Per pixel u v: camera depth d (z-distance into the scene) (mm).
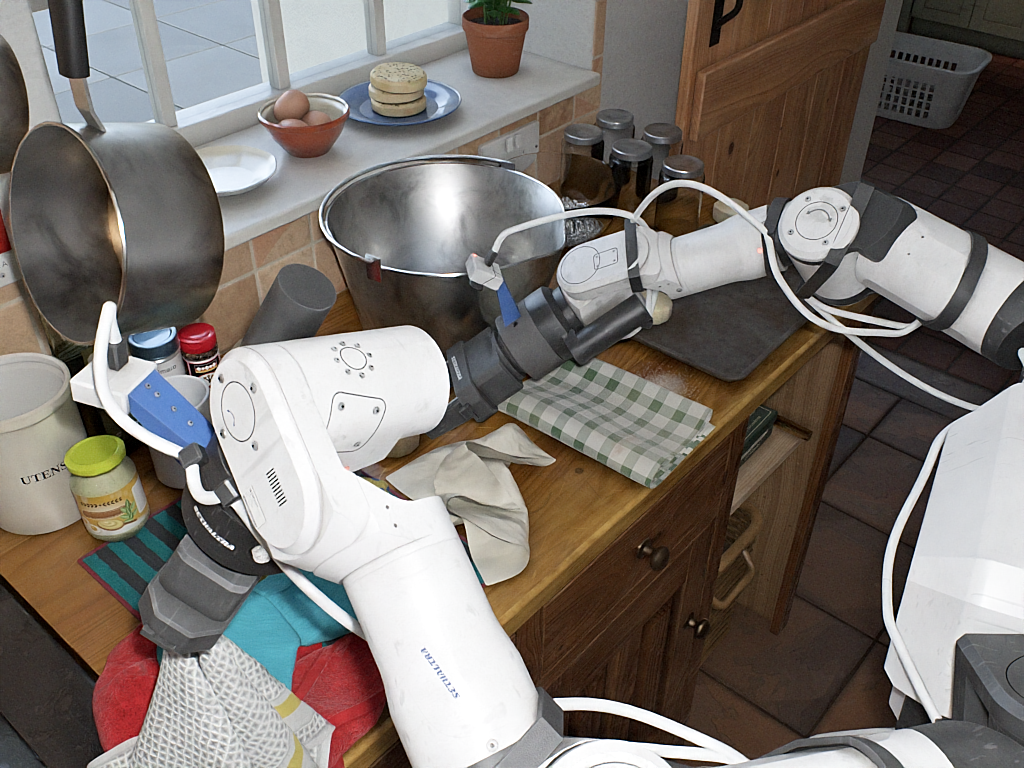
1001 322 873
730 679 2015
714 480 1377
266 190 1368
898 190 3796
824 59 2135
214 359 1224
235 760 728
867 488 2470
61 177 777
